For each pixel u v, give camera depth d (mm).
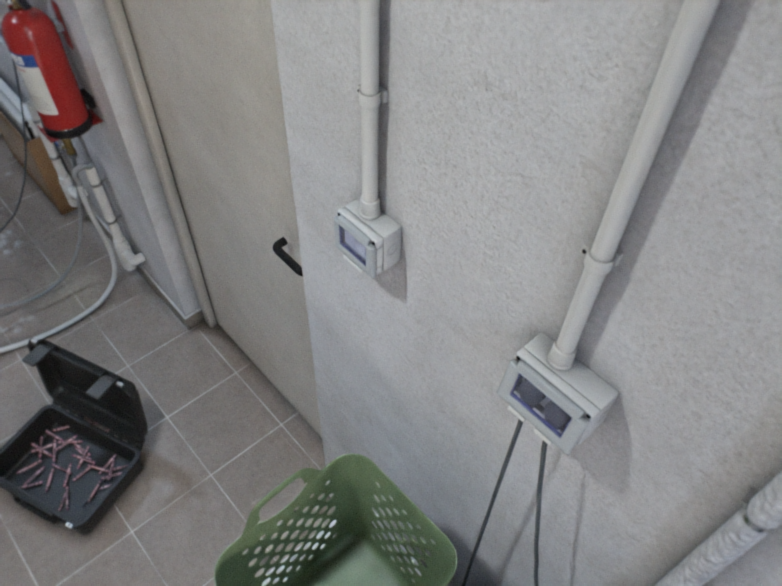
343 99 1014
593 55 636
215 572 1126
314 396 2347
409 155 956
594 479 1021
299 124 1164
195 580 2233
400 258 1133
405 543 1319
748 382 695
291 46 1051
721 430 761
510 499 1290
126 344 2847
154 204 2367
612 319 805
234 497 2420
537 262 859
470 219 922
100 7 1834
